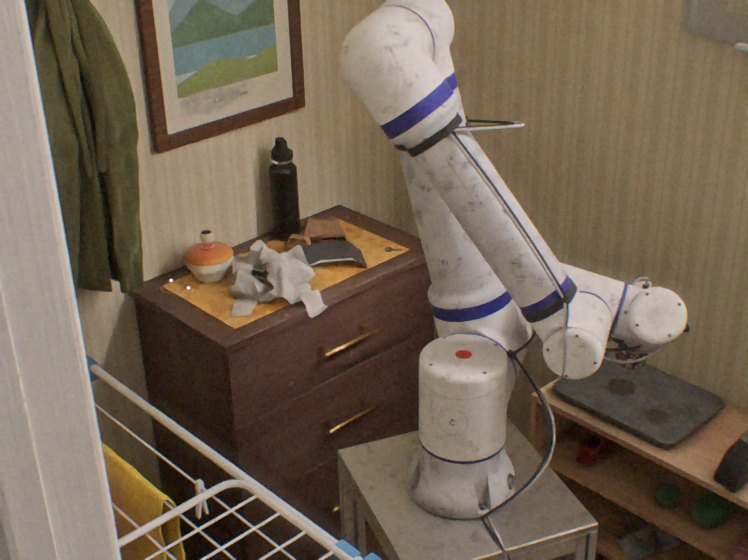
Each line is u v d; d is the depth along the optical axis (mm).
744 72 2209
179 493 2825
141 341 2679
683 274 2495
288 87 2736
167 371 2627
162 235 2627
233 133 2676
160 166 2555
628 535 2605
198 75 2531
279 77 2704
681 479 2543
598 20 2431
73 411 670
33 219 607
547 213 2745
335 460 2763
